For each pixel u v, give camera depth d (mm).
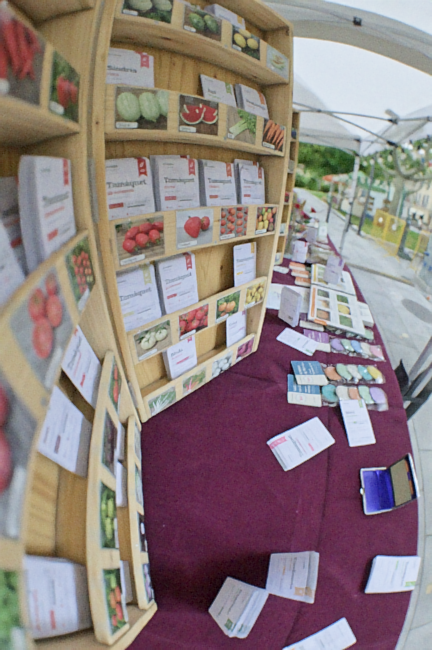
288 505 321
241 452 412
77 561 123
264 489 350
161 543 266
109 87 141
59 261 145
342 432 437
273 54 201
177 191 308
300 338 694
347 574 192
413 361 1660
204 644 114
